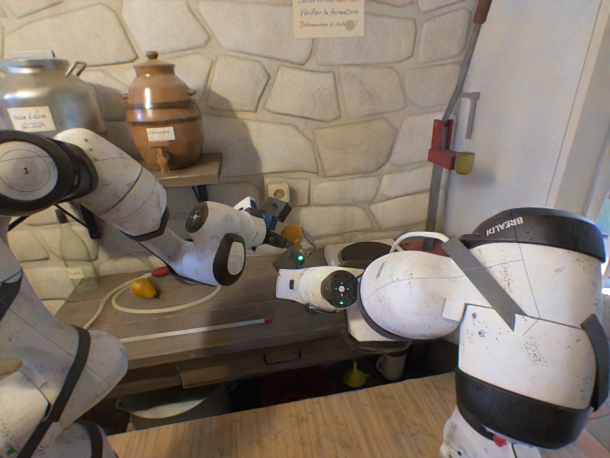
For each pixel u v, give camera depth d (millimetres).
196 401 1040
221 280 707
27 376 477
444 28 1071
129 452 764
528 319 283
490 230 332
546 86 850
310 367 1436
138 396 1054
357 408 838
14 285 435
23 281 455
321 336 903
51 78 766
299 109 1087
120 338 890
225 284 719
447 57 1110
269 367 954
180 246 760
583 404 280
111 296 1070
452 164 988
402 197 1291
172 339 878
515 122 958
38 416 454
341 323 905
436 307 345
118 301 1041
